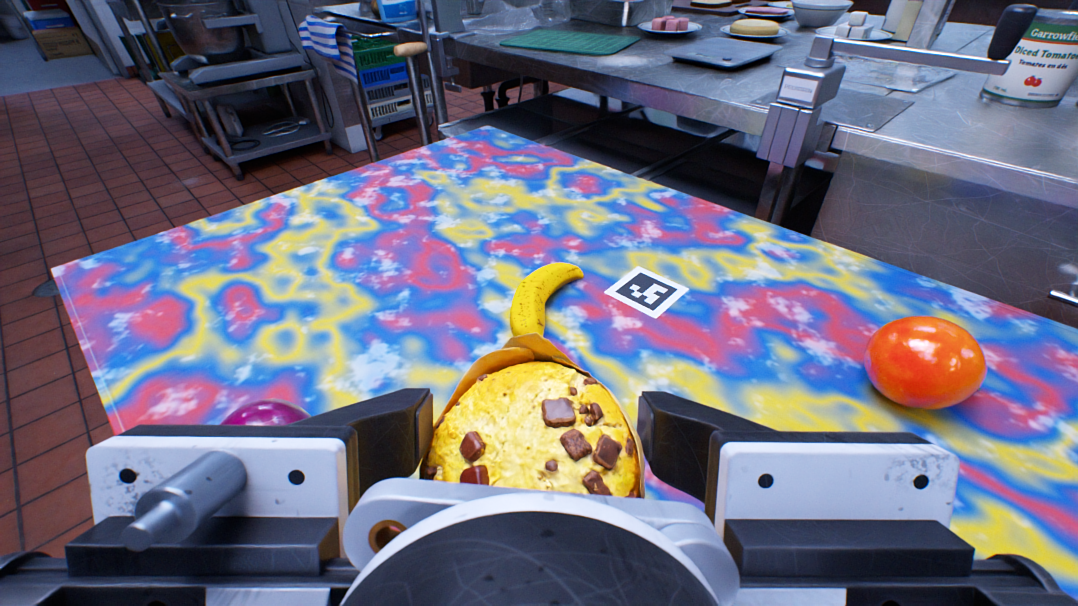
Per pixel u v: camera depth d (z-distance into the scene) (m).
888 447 0.089
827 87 0.641
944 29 1.246
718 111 0.801
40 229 2.292
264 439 0.086
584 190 0.757
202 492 0.073
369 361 0.467
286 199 0.744
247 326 0.510
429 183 0.784
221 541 0.077
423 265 0.597
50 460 1.297
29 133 3.366
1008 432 0.395
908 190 0.673
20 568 0.078
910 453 0.086
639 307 0.527
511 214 0.698
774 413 0.412
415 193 0.755
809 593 0.077
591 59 1.024
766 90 0.826
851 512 0.088
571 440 0.137
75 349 1.637
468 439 0.143
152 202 2.502
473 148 0.902
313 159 2.934
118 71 4.601
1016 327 0.495
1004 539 0.327
